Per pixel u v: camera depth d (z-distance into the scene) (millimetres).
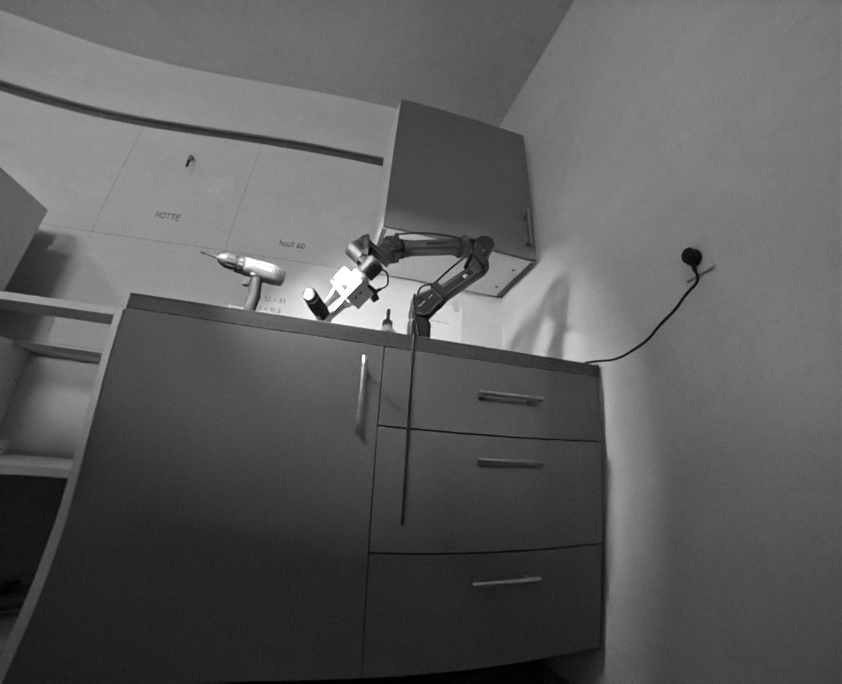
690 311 783
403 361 899
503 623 770
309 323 864
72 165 1389
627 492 883
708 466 678
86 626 559
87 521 605
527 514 868
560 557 857
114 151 1464
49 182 1340
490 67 1730
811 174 553
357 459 802
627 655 752
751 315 634
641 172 970
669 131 869
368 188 1782
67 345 1191
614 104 1096
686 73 820
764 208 623
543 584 824
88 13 1495
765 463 569
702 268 750
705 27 779
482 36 1574
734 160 689
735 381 652
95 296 1272
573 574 852
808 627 481
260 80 1813
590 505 922
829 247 520
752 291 636
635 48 1007
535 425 946
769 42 643
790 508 521
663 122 890
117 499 632
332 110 1885
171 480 676
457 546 801
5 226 1037
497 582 756
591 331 1136
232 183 1588
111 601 579
